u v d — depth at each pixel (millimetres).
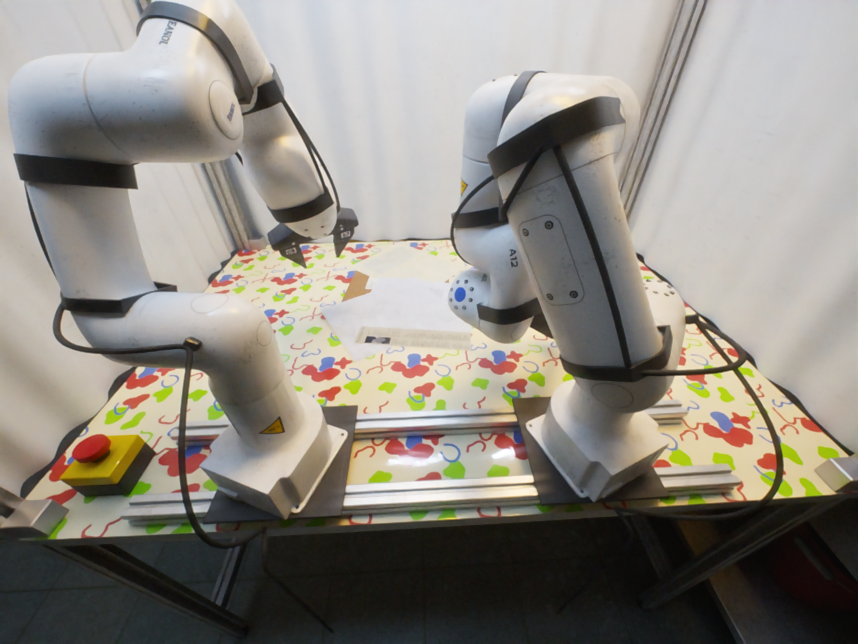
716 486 473
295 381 660
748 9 676
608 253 225
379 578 1081
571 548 1145
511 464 526
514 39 832
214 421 553
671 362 271
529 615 1008
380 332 773
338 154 986
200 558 1123
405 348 733
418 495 460
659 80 868
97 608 1018
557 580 1075
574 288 245
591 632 976
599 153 209
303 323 802
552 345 739
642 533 997
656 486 462
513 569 1099
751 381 656
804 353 601
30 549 1140
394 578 1081
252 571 1096
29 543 450
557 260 241
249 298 884
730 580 911
